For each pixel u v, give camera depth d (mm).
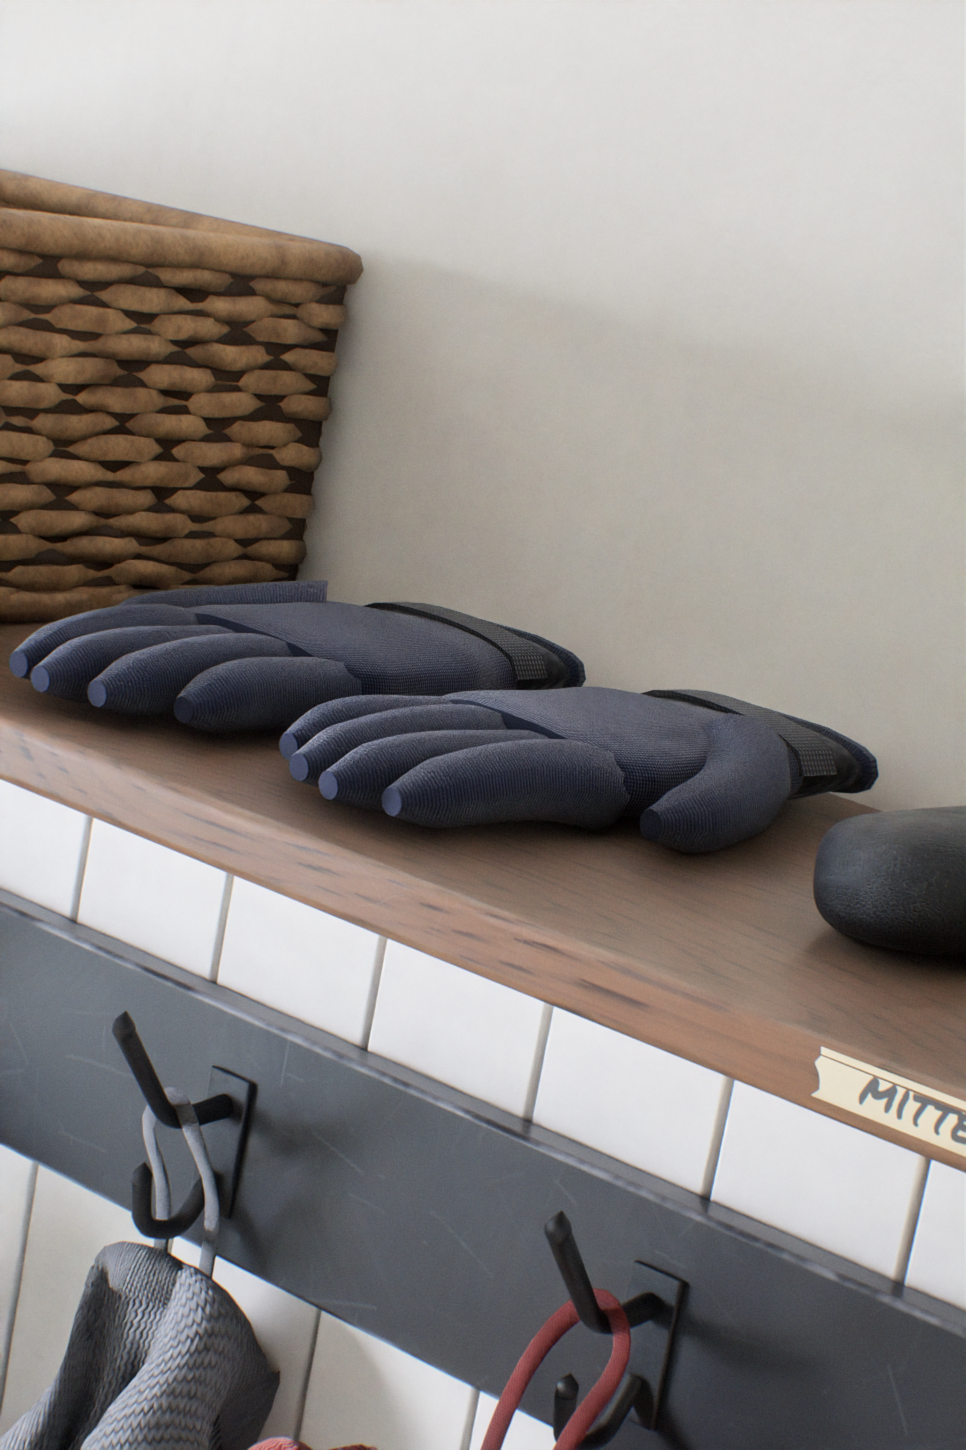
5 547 1157
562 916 896
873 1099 810
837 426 1137
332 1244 1261
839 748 1091
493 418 1237
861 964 903
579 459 1211
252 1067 1286
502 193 1231
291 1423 1303
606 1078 1195
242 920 1313
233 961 1317
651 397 1189
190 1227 1292
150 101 1352
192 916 1331
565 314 1213
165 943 1342
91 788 990
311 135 1294
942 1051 828
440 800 948
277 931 1301
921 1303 1095
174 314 1198
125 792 980
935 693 1114
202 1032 1303
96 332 1167
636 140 1190
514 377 1230
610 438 1201
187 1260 1339
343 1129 1255
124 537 1207
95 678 1025
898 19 1116
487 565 1241
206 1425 1273
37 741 1005
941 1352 1083
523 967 882
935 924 895
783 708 1155
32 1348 1402
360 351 1280
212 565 1247
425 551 1261
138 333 1186
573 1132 1206
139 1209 1267
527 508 1228
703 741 1035
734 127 1162
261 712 1036
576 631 1214
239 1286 1320
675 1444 1156
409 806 944
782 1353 1125
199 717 1021
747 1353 1134
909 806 1122
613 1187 1171
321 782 954
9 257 1125
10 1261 1409
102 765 987
